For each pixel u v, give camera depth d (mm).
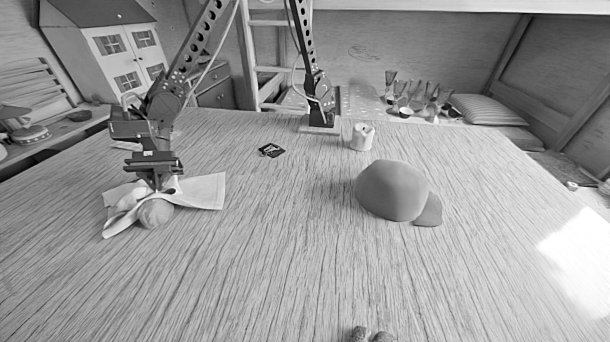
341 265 398
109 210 498
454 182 588
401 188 449
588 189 925
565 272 387
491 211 504
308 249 424
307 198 537
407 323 325
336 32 1960
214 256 412
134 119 458
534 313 335
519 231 459
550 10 950
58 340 305
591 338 308
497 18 1701
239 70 2336
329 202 526
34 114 1047
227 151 709
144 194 470
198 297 353
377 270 391
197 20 456
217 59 2304
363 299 352
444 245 432
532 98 1518
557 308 340
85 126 1059
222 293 358
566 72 1340
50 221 475
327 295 357
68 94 1148
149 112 456
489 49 1833
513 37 1722
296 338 310
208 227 465
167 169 476
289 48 2113
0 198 531
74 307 339
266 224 473
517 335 312
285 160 668
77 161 660
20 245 427
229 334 313
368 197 489
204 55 2159
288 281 375
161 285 368
